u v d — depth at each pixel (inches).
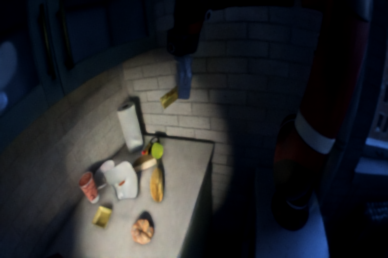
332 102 7.25
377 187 20.50
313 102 8.65
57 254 14.01
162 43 29.74
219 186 42.69
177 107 35.86
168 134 40.67
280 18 19.71
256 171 31.81
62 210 21.13
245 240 44.94
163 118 38.84
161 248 18.68
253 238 49.18
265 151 32.56
